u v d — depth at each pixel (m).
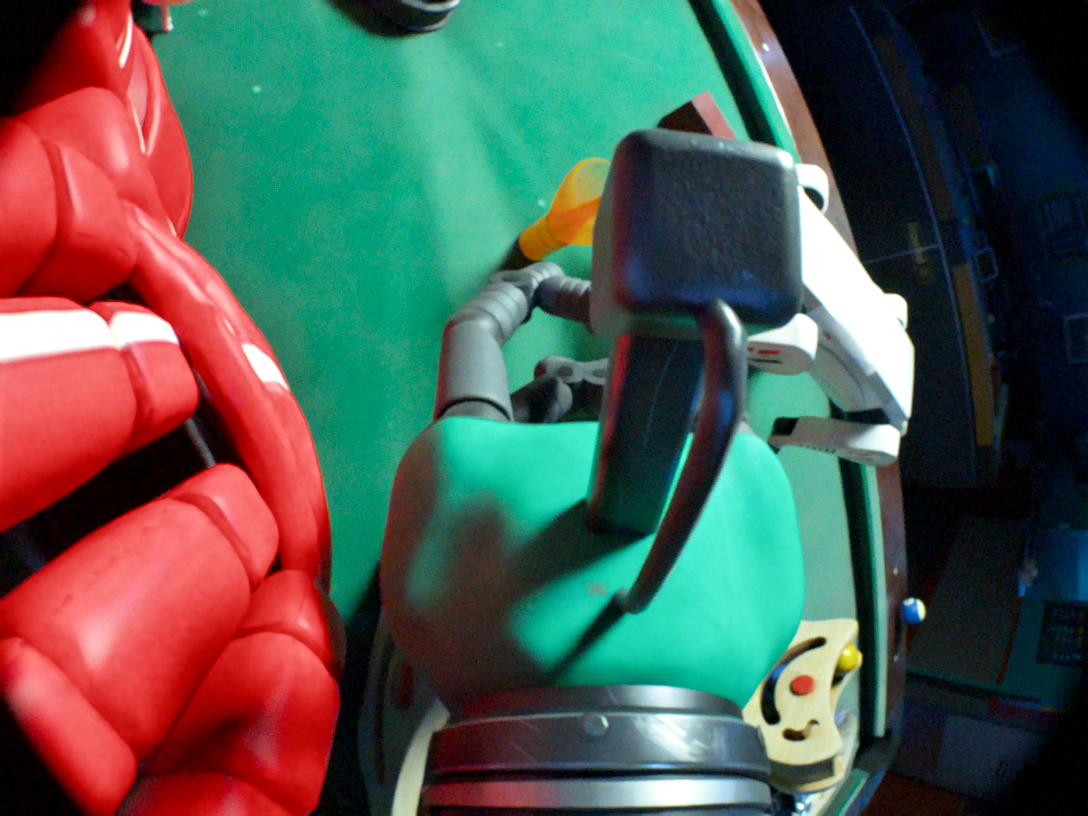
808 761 0.383
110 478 0.115
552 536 0.073
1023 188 3.467
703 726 0.054
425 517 0.086
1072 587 2.236
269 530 0.086
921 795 2.466
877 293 0.355
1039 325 3.838
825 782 0.396
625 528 0.072
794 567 0.086
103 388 0.051
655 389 0.056
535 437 0.091
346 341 0.315
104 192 0.059
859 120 1.609
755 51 0.587
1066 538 2.664
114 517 0.105
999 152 3.529
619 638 0.063
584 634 0.064
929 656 2.613
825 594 0.671
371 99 0.326
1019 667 2.053
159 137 0.174
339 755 0.288
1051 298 3.621
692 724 0.054
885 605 0.740
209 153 0.262
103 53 0.086
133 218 0.075
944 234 1.510
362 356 0.321
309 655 0.079
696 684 0.062
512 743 0.053
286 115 0.290
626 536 0.073
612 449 0.062
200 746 0.052
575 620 0.065
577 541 0.072
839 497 0.698
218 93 0.262
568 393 0.184
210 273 0.100
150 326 0.068
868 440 0.381
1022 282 3.864
